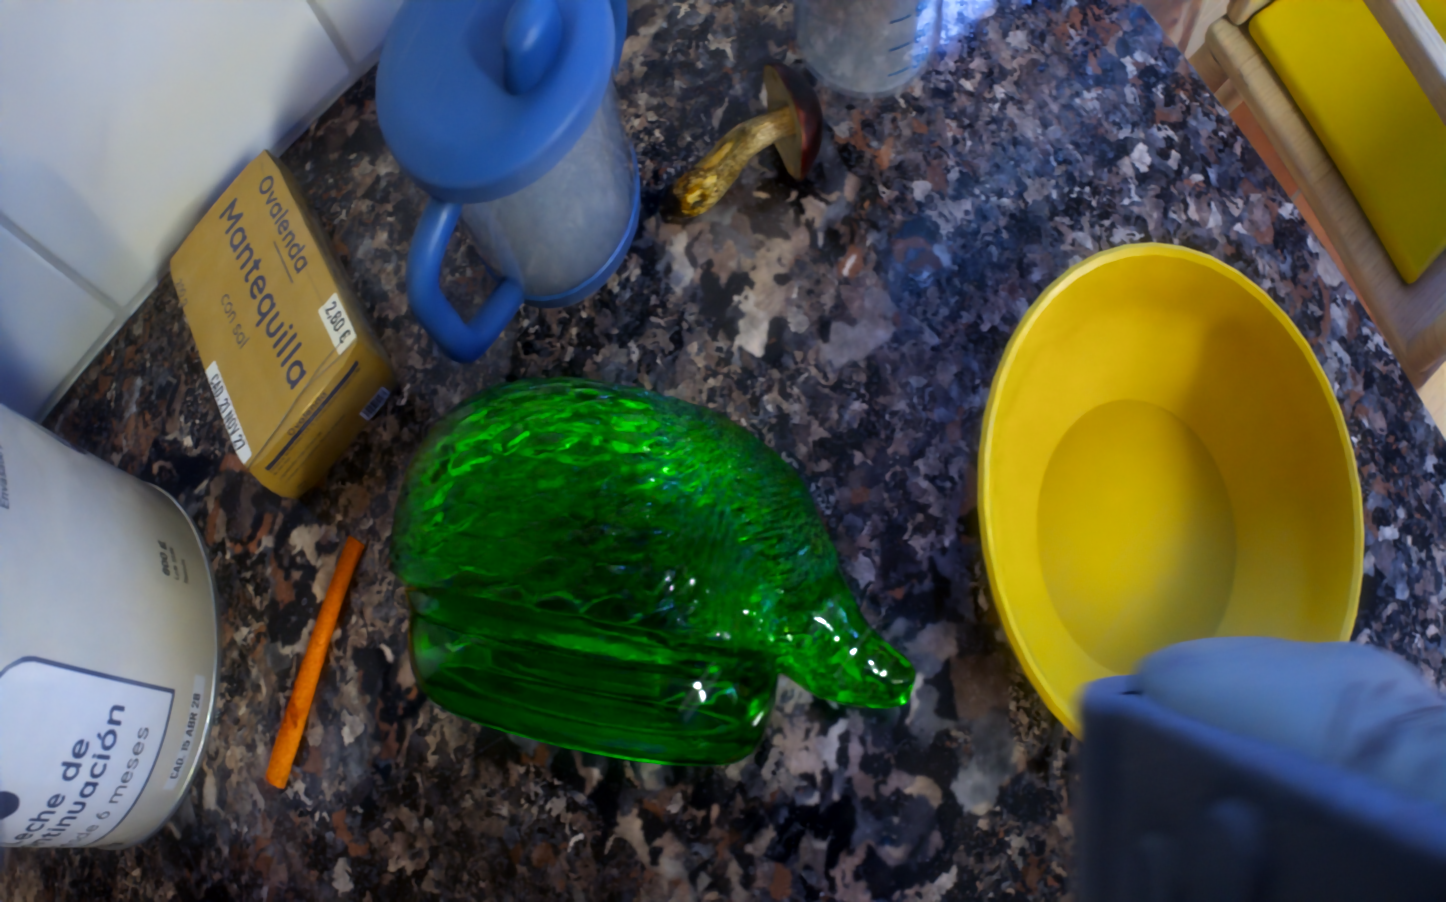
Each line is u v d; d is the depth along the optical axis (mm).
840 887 263
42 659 215
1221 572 257
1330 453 230
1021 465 266
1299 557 240
